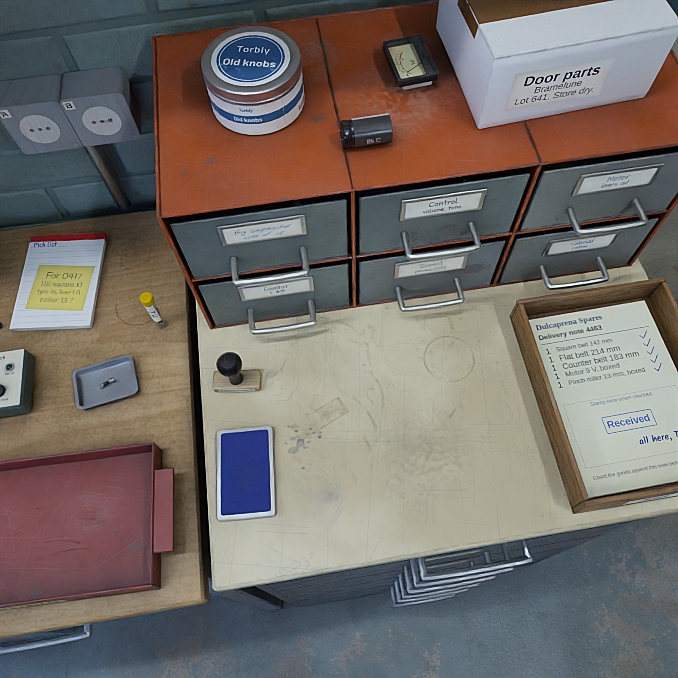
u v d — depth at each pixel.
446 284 0.719
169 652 1.390
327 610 1.422
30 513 0.683
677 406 0.658
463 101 0.586
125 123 0.719
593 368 0.680
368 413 0.674
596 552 1.467
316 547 0.612
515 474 0.640
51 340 0.785
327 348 0.711
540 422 0.665
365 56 0.617
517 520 0.619
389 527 0.619
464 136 0.566
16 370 0.734
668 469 0.628
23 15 0.630
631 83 0.560
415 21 0.639
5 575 0.655
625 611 1.408
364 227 0.594
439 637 1.392
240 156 0.561
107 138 0.734
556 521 0.618
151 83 0.729
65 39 0.662
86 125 0.711
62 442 0.724
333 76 0.605
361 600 1.430
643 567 1.449
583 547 1.472
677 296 1.719
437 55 0.615
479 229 0.628
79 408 0.731
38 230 0.865
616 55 0.525
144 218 0.870
